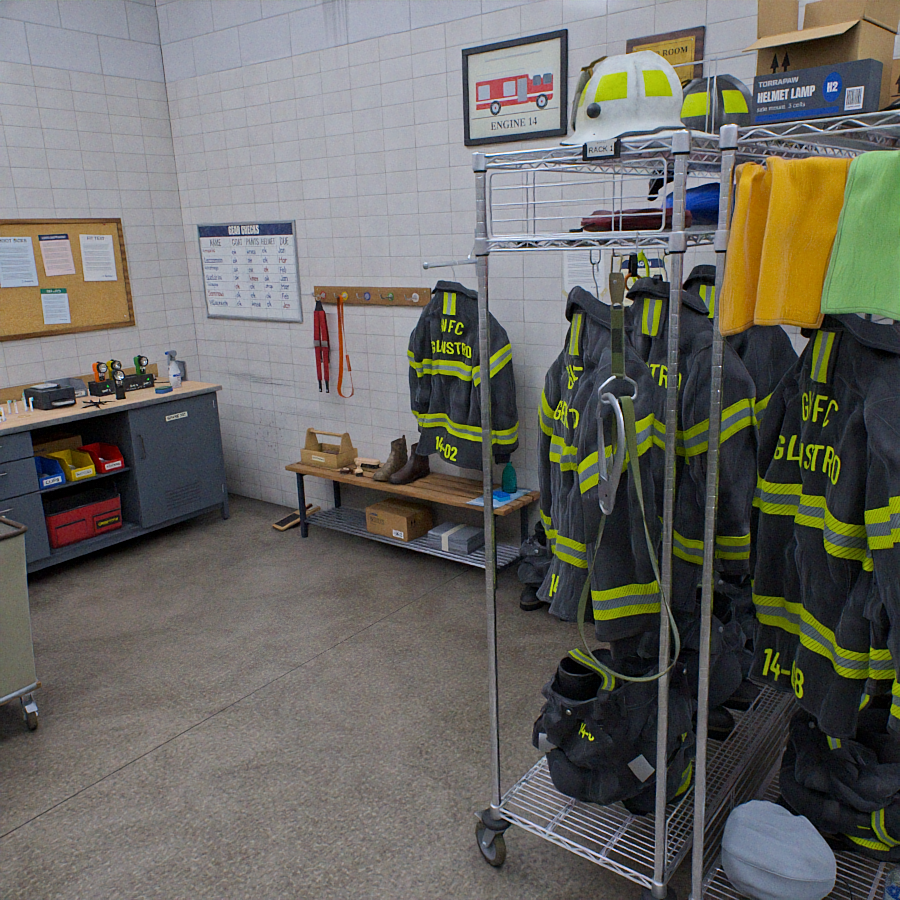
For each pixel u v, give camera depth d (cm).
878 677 172.0
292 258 518.5
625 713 222.7
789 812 210.9
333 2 456.6
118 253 541.9
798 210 156.1
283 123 498.9
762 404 274.3
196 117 544.2
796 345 349.9
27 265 497.9
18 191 490.6
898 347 166.0
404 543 471.7
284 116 497.1
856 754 210.9
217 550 502.9
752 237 162.5
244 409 582.3
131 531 501.5
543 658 363.5
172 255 574.2
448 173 435.7
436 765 294.6
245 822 270.6
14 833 271.1
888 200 147.6
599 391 176.6
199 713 332.7
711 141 187.8
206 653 379.8
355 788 284.4
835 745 212.2
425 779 287.5
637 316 255.5
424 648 376.0
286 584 450.3
